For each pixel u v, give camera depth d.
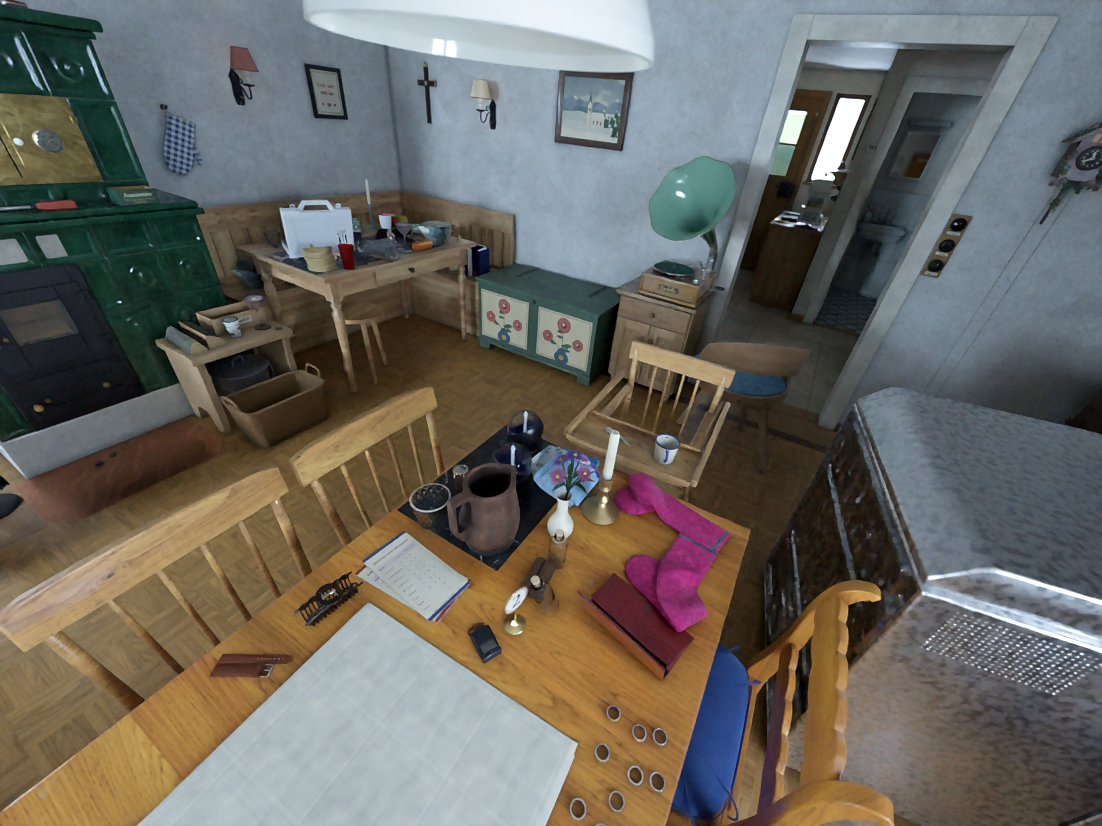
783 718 0.836
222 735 0.643
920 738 1.028
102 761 0.607
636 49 0.286
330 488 2.068
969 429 1.162
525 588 0.781
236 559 1.716
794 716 1.226
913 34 1.948
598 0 0.254
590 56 0.414
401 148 3.652
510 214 3.352
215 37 2.469
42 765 1.164
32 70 1.649
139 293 2.062
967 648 0.855
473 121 3.216
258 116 2.770
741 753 0.954
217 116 2.598
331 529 1.875
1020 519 0.883
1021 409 2.358
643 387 3.141
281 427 2.267
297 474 0.995
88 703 1.286
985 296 2.227
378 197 3.614
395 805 0.593
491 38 0.428
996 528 0.855
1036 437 1.160
